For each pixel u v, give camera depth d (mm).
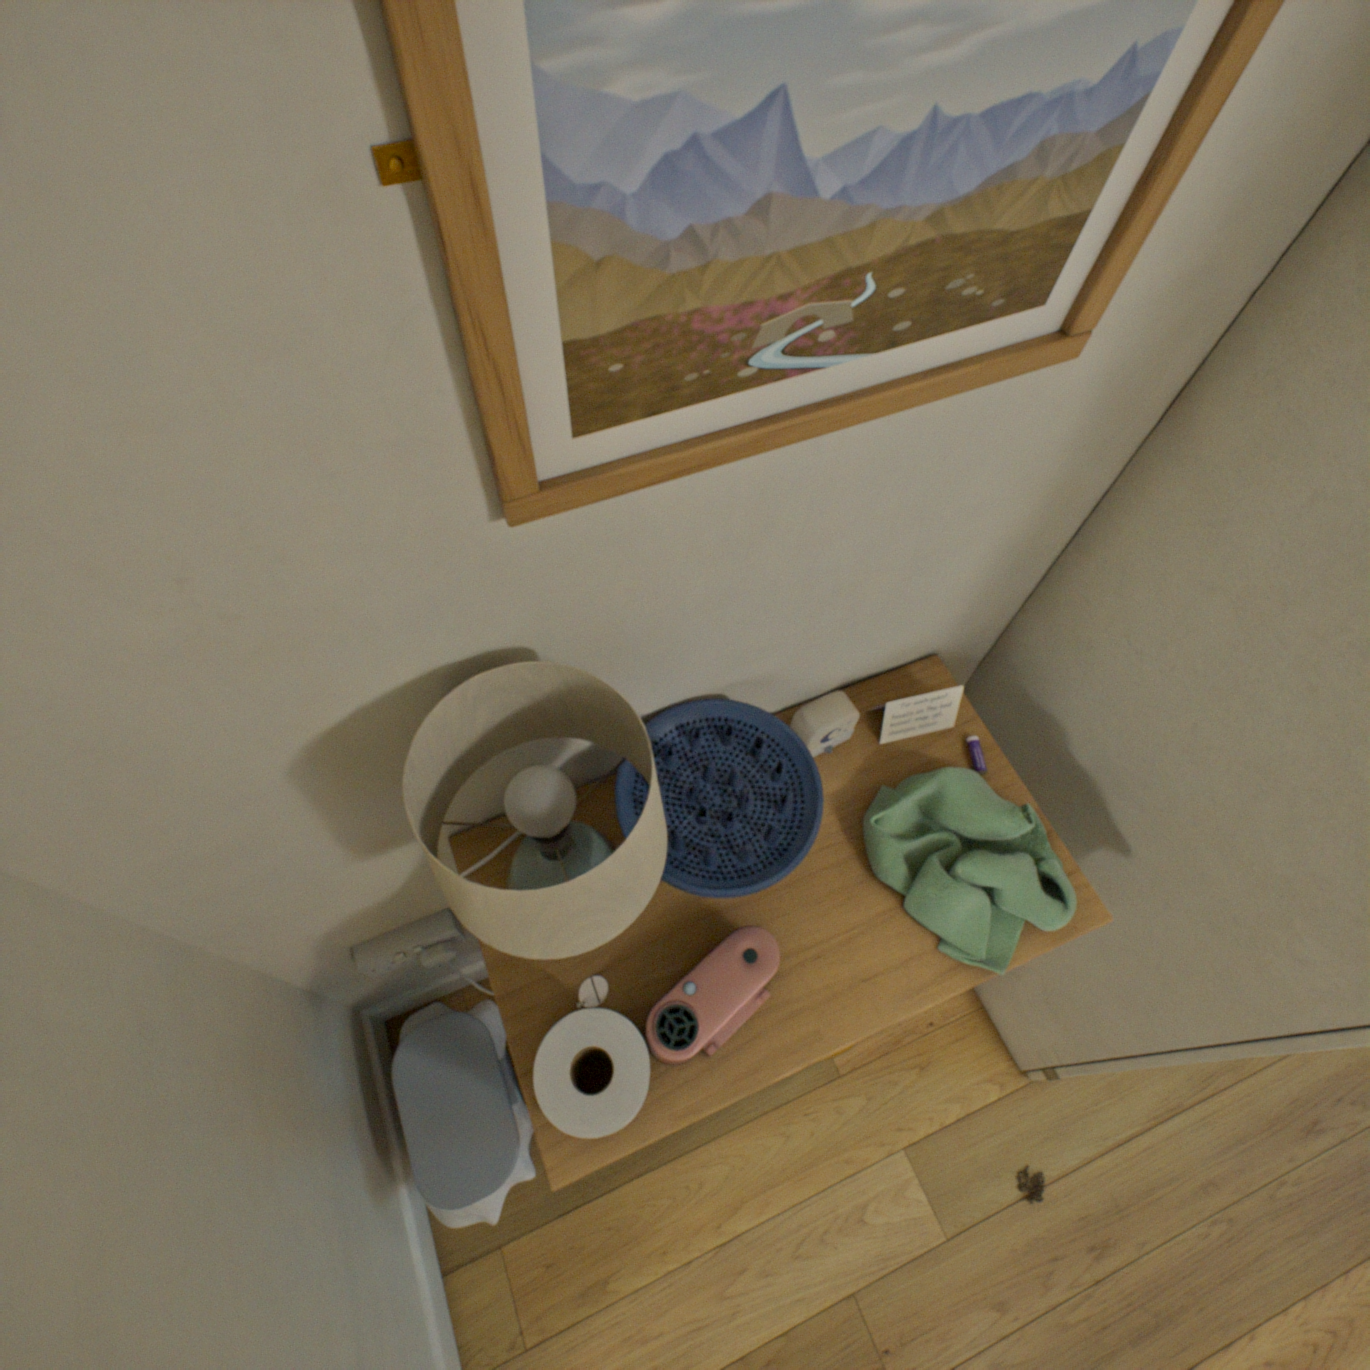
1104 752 1068
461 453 503
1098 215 544
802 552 768
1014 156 477
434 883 1117
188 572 498
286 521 494
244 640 567
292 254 371
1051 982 1385
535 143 365
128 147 317
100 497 434
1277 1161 1553
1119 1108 1582
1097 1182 1523
